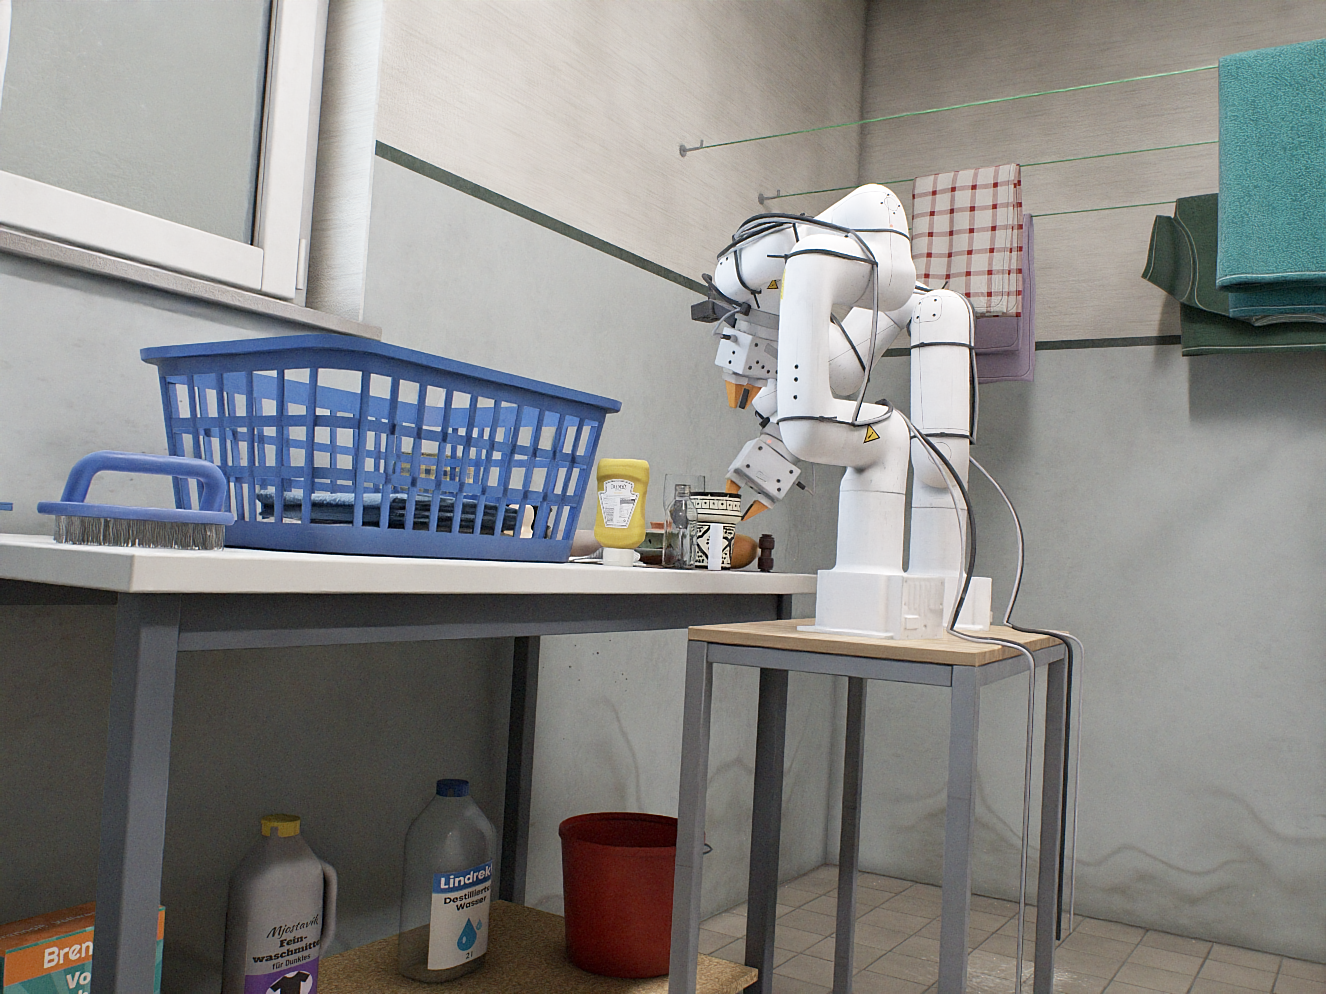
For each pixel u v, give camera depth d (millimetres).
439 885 1651
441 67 1956
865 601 1362
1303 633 2748
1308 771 2721
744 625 1458
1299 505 2772
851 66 3391
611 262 2388
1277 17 2872
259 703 1670
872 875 3250
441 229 1965
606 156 2365
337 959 1723
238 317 1626
